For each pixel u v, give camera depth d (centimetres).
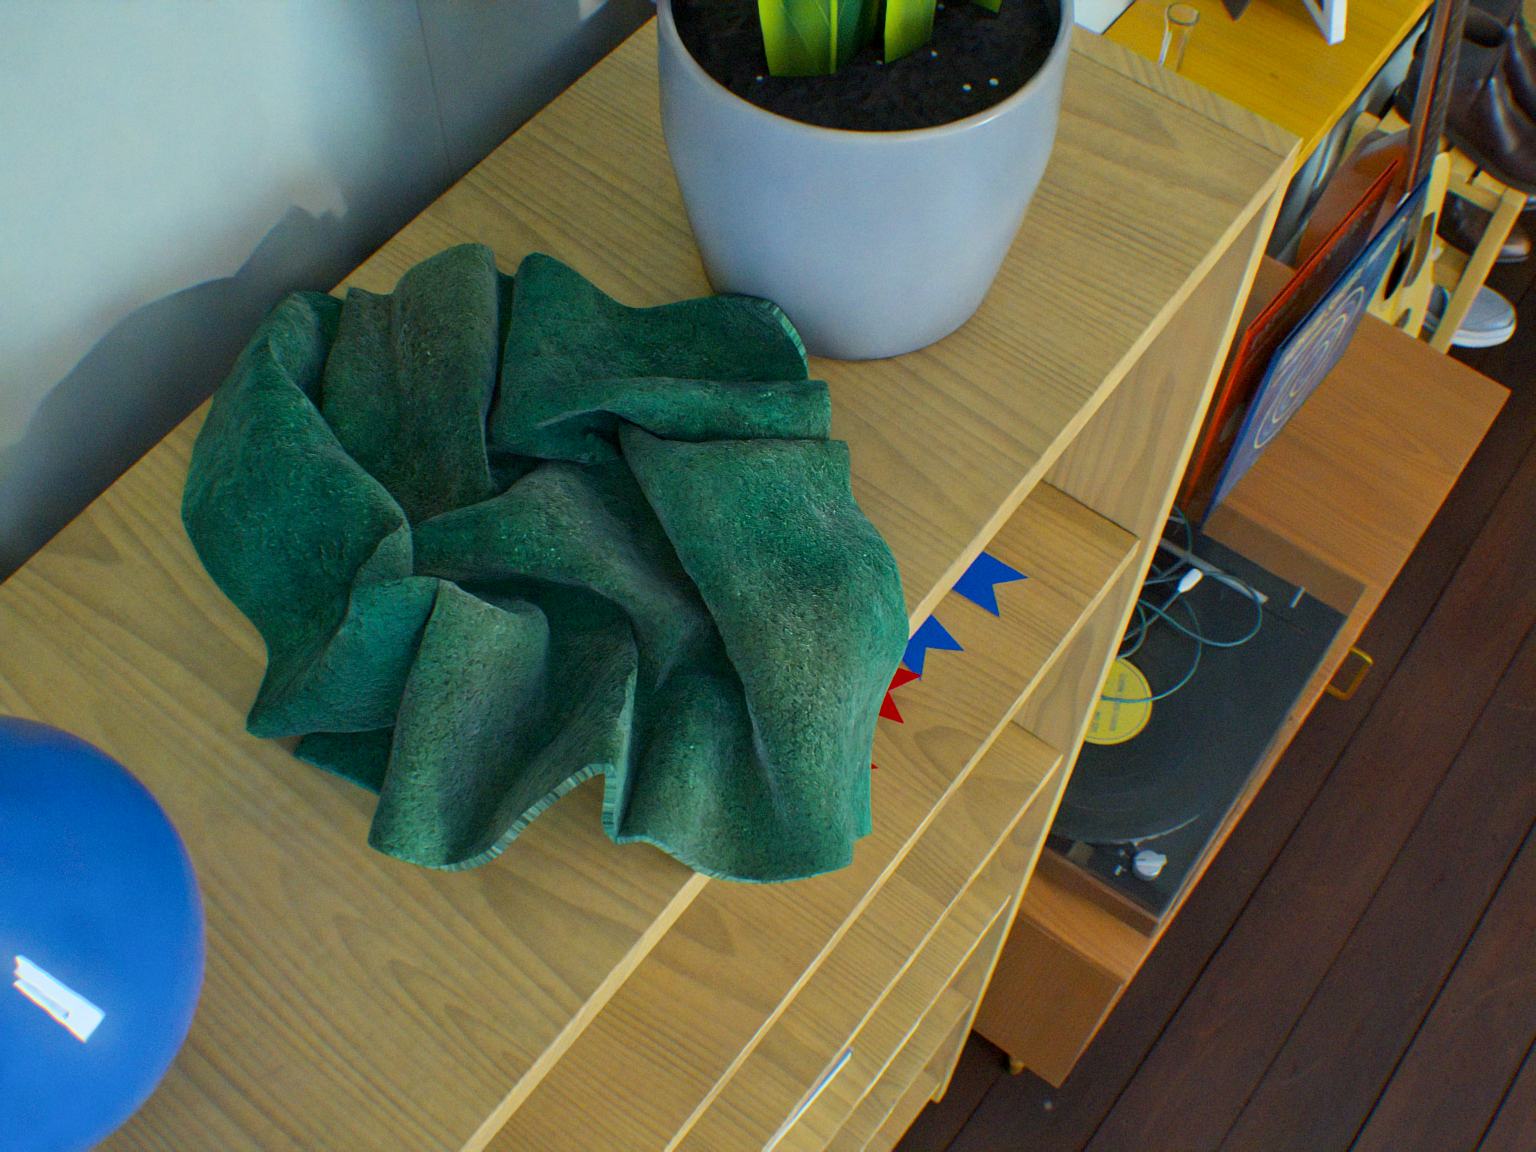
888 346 66.1
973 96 58.2
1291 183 245.5
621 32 82.0
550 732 58.3
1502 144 234.7
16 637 60.9
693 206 62.8
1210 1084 217.2
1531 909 229.1
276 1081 52.6
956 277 62.8
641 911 55.6
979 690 95.6
